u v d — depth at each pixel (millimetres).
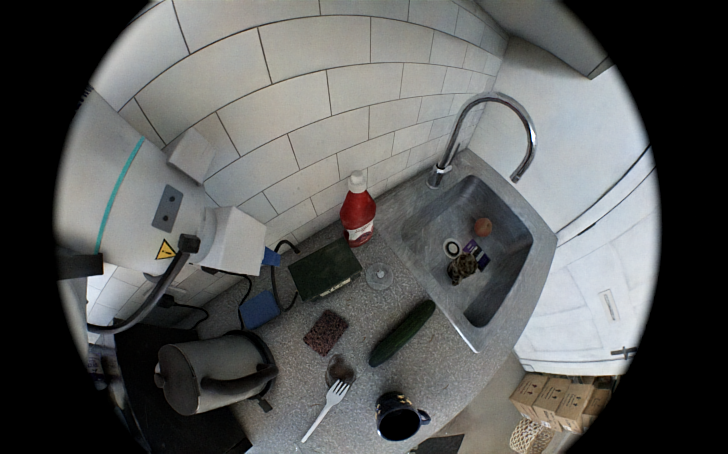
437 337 320
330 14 102
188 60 64
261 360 267
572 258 367
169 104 81
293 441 188
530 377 638
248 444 146
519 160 477
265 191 262
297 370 290
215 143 153
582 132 185
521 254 447
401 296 374
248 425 194
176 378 96
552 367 471
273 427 204
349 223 326
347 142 291
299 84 165
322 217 424
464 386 249
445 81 280
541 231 439
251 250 163
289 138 220
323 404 250
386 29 143
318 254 348
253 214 279
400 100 274
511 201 509
